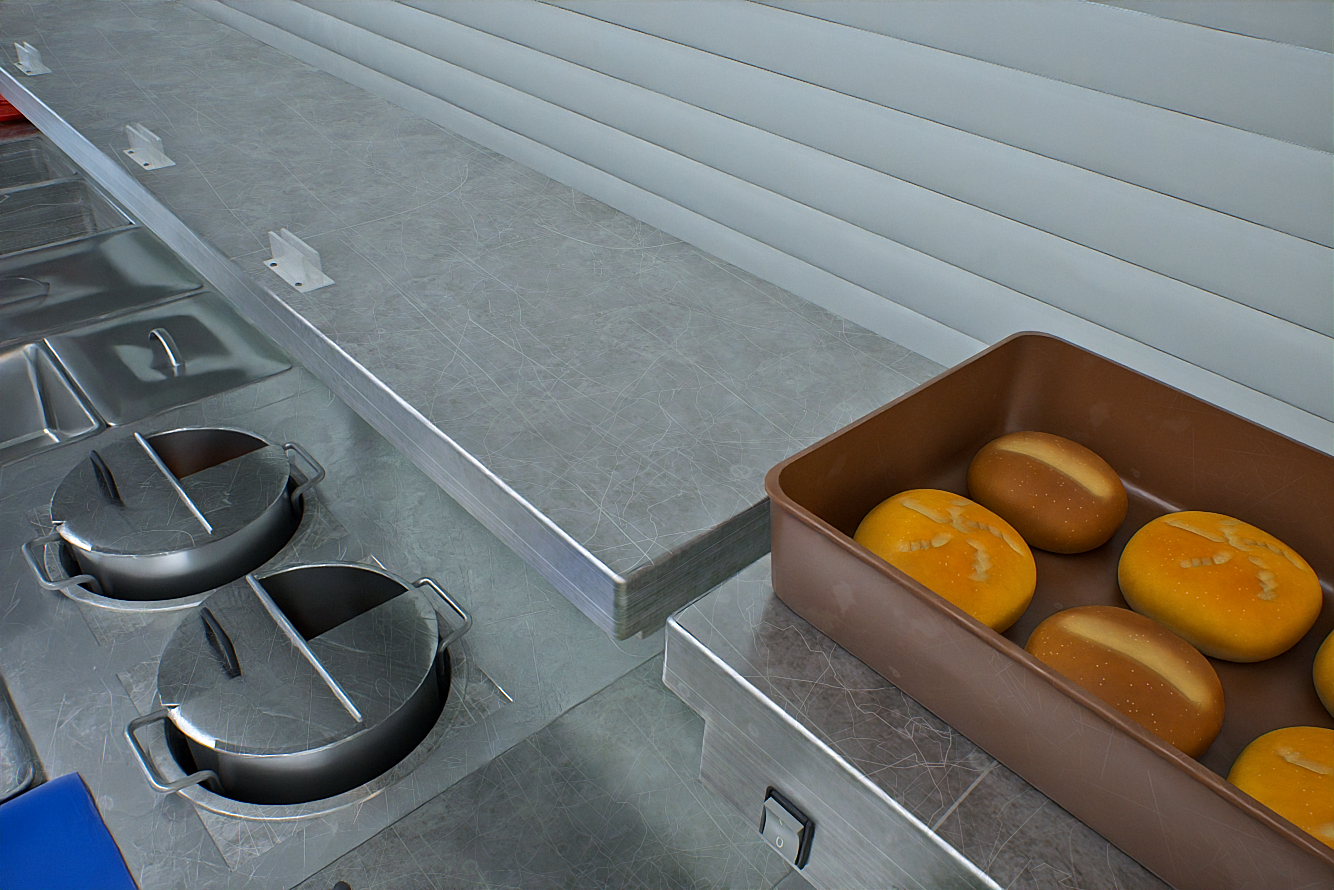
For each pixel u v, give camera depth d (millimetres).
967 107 760
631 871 822
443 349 671
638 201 1098
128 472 1133
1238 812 321
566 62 1108
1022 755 391
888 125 820
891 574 401
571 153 1159
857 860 430
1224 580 450
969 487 544
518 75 1178
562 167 1180
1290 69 590
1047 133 720
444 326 698
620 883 813
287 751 830
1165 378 721
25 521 1144
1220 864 337
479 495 576
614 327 709
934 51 767
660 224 1083
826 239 915
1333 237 607
